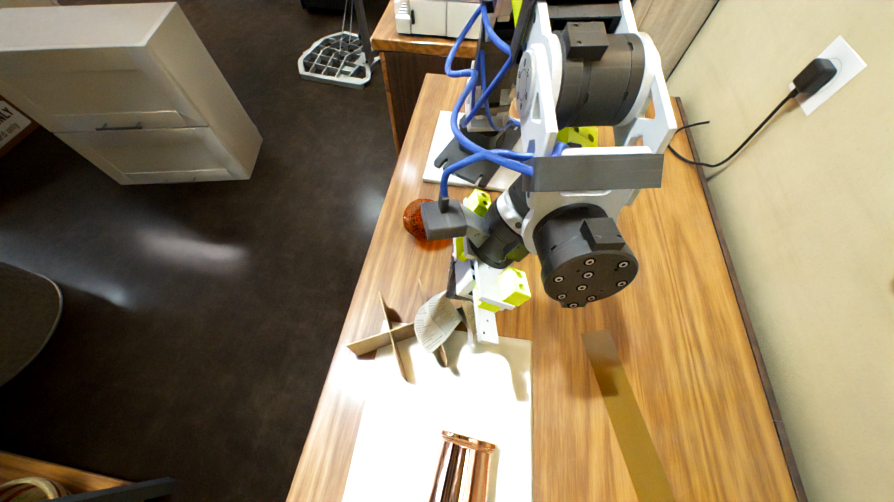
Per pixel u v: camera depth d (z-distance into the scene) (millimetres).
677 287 553
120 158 1698
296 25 2753
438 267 577
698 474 421
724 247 592
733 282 557
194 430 1238
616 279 214
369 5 2916
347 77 2303
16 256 1636
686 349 501
